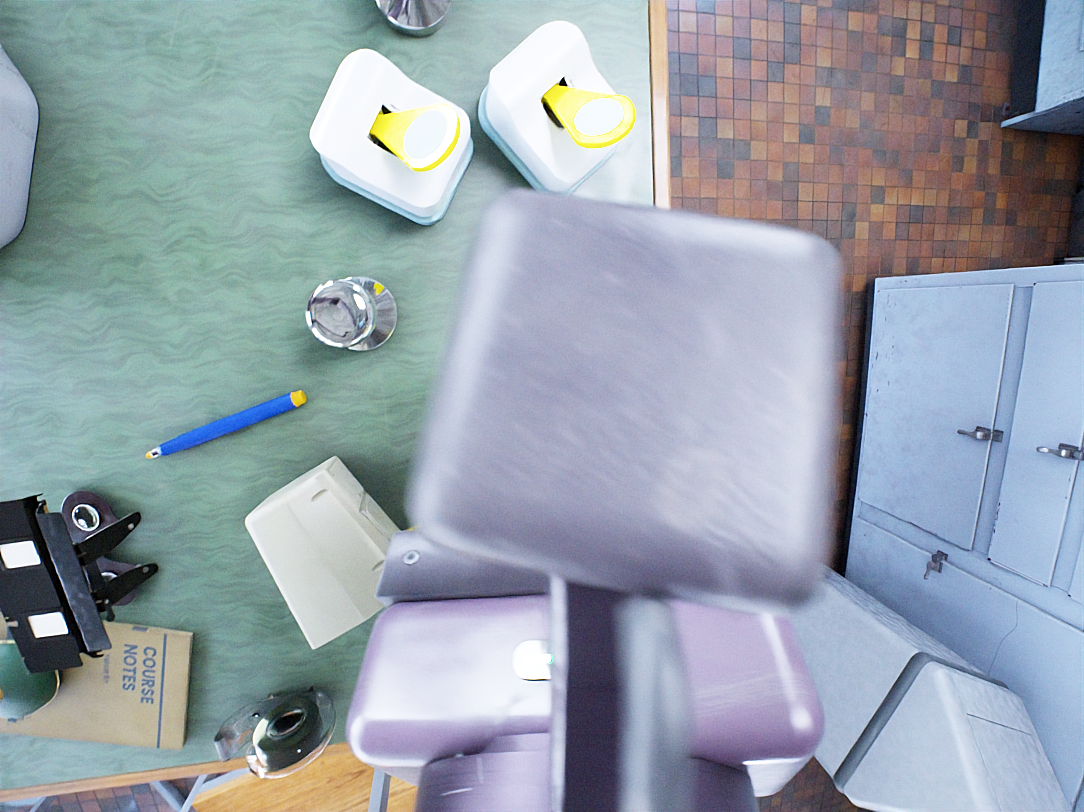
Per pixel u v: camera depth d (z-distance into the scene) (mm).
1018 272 966
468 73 342
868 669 1007
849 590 1277
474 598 107
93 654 325
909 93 1308
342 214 347
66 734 381
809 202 1320
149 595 376
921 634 1140
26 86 288
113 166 311
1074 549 902
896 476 1319
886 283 1306
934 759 826
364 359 371
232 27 307
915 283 1216
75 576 303
